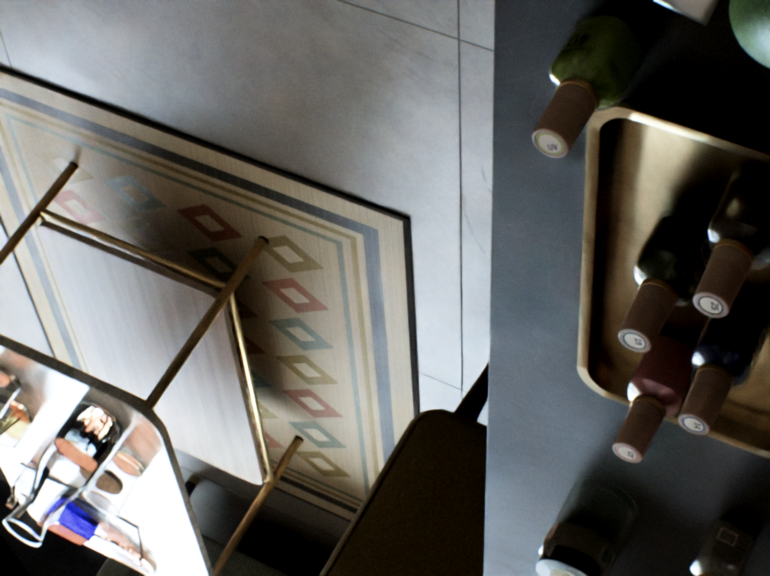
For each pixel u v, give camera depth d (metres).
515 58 0.744
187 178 2.695
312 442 3.284
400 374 2.868
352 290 2.717
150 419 2.506
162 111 2.575
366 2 2.110
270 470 3.191
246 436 3.061
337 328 2.848
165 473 2.652
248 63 2.353
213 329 2.766
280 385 3.147
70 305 2.991
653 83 0.710
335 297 2.765
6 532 4.463
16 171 2.989
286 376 3.102
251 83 2.390
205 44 2.368
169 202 2.790
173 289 2.722
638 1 0.674
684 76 0.696
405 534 2.420
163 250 2.943
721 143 0.689
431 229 2.462
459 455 2.498
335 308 2.795
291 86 2.346
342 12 2.152
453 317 2.634
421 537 2.414
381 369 2.888
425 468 2.489
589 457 1.006
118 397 2.503
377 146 2.359
